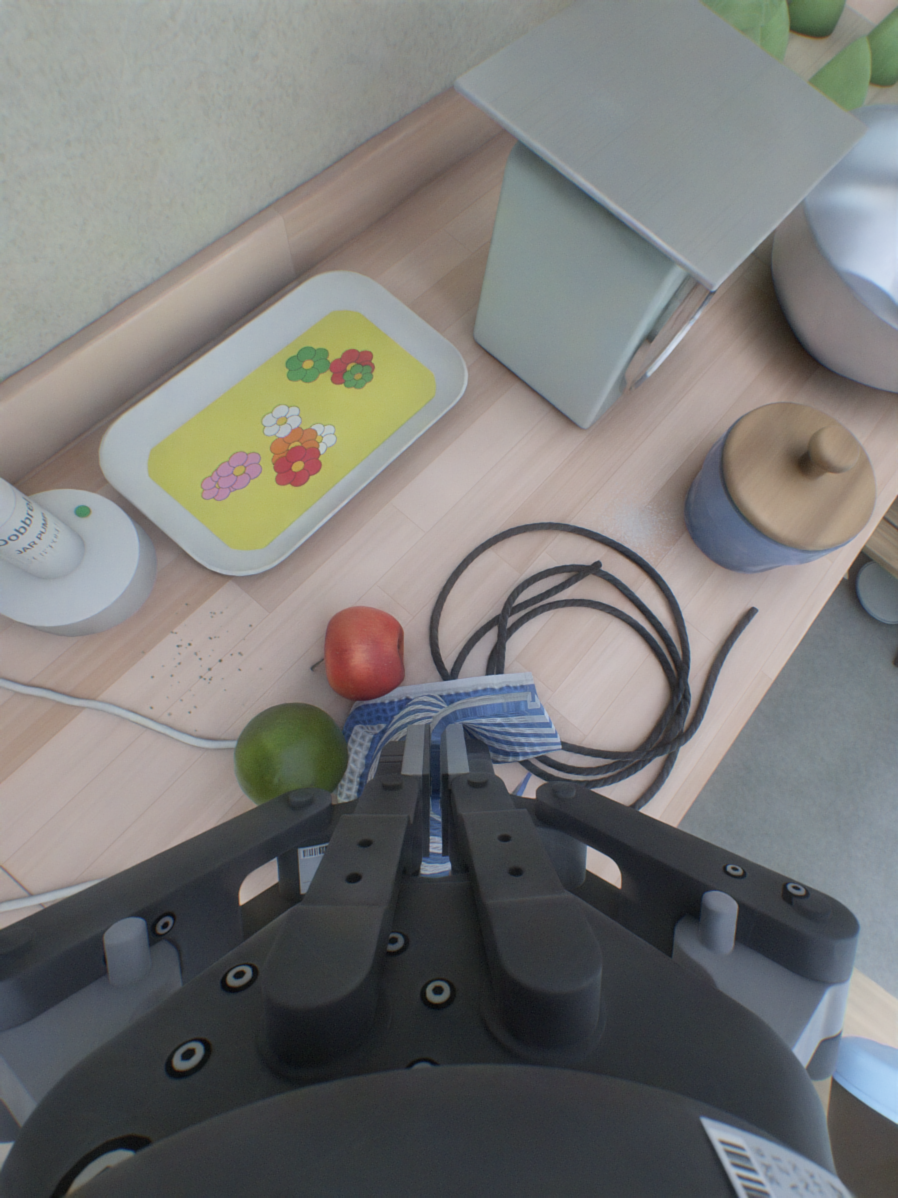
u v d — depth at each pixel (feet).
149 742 1.246
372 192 1.605
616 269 1.172
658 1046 0.194
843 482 1.358
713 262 1.008
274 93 1.246
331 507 1.420
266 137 1.301
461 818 0.322
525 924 0.216
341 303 1.594
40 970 0.224
